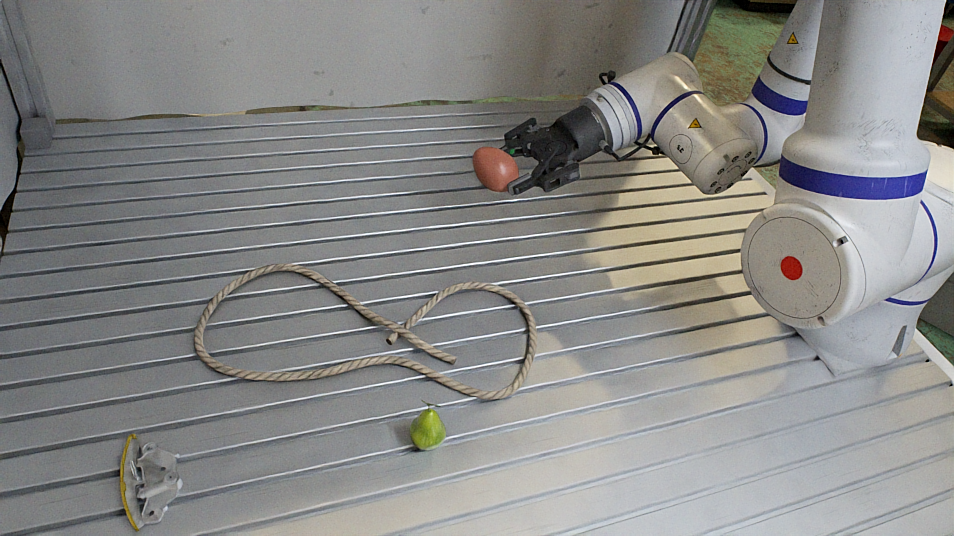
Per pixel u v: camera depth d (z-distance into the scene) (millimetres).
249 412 787
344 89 1273
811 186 746
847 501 810
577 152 986
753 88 989
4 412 729
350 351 865
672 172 1302
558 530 729
